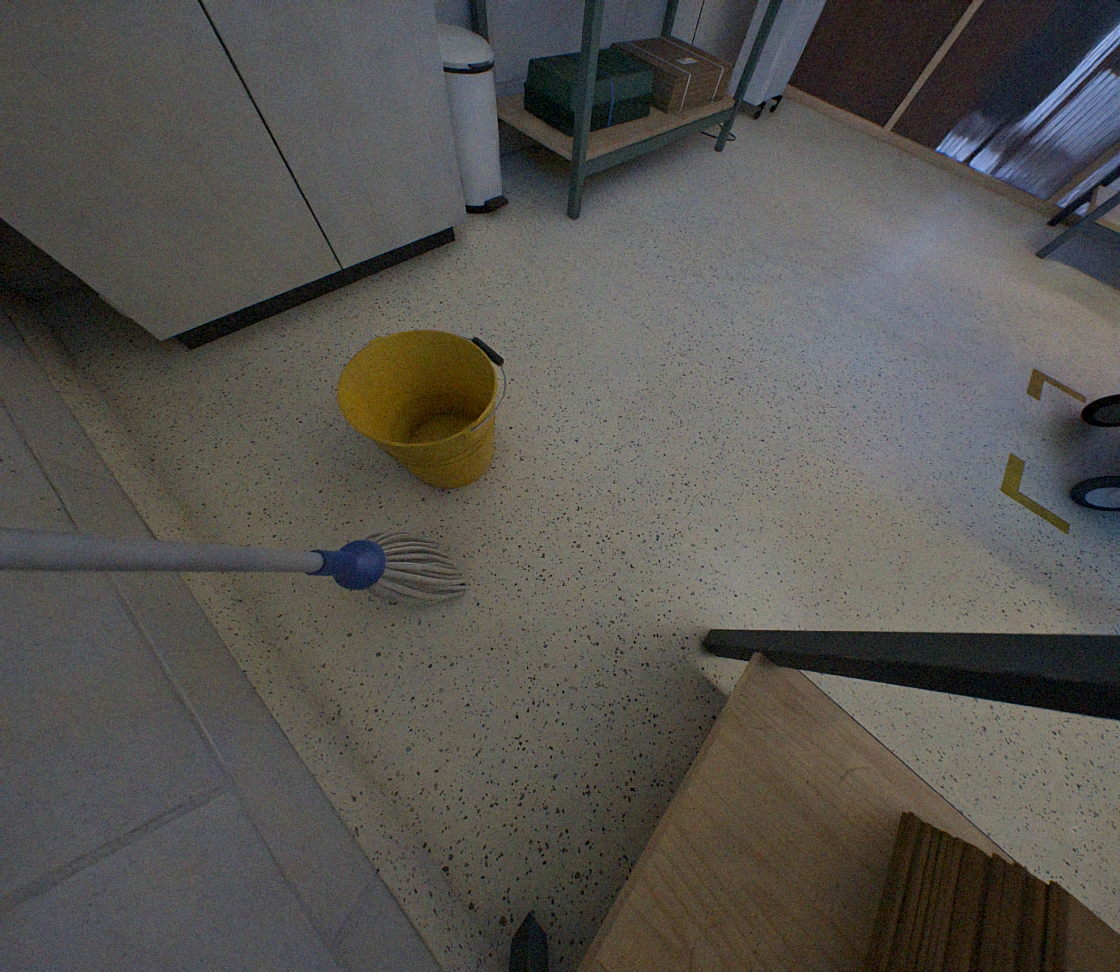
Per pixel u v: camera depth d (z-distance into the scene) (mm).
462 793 524
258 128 624
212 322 811
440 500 727
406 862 450
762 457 884
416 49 708
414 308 969
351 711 551
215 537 641
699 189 1505
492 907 475
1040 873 568
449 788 524
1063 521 912
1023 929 305
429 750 542
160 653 400
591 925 479
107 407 721
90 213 555
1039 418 1092
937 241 1565
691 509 791
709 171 1598
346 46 636
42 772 253
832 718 470
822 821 418
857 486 880
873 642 343
